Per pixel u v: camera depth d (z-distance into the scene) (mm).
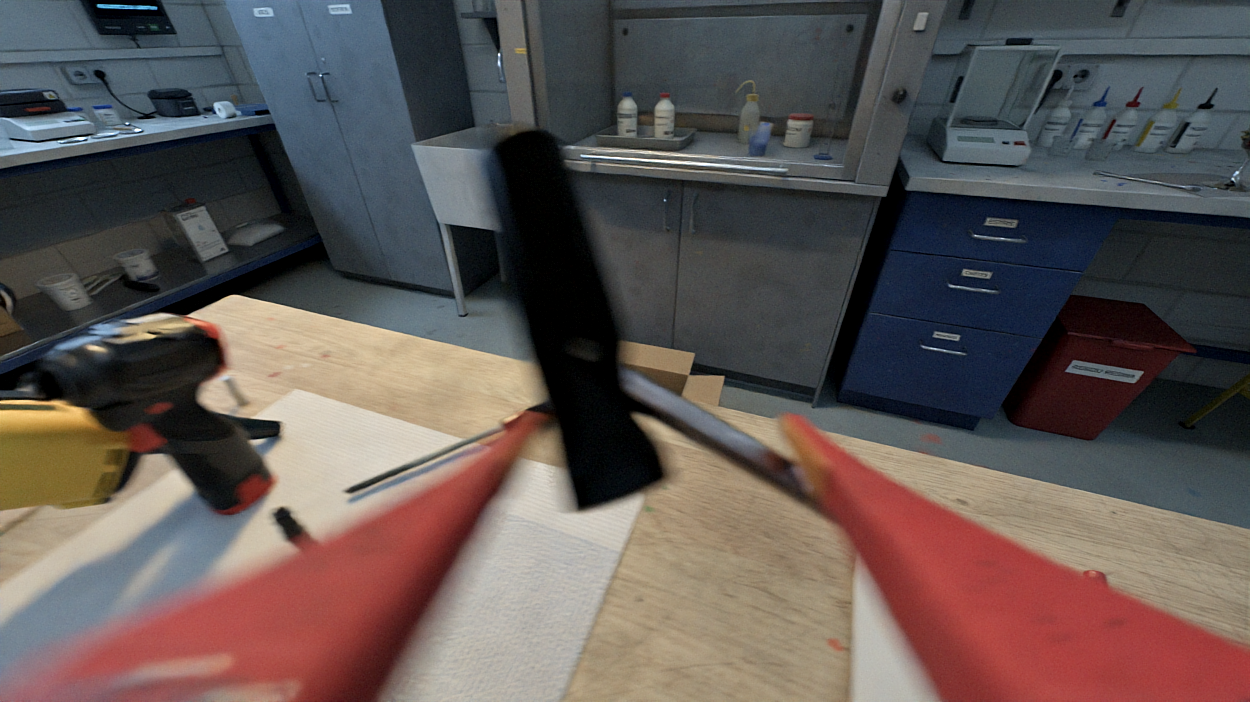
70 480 353
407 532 72
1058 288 1321
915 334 1540
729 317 1730
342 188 2403
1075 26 1487
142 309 2149
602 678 325
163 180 2636
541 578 383
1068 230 1240
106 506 450
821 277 1523
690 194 1528
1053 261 1290
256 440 519
